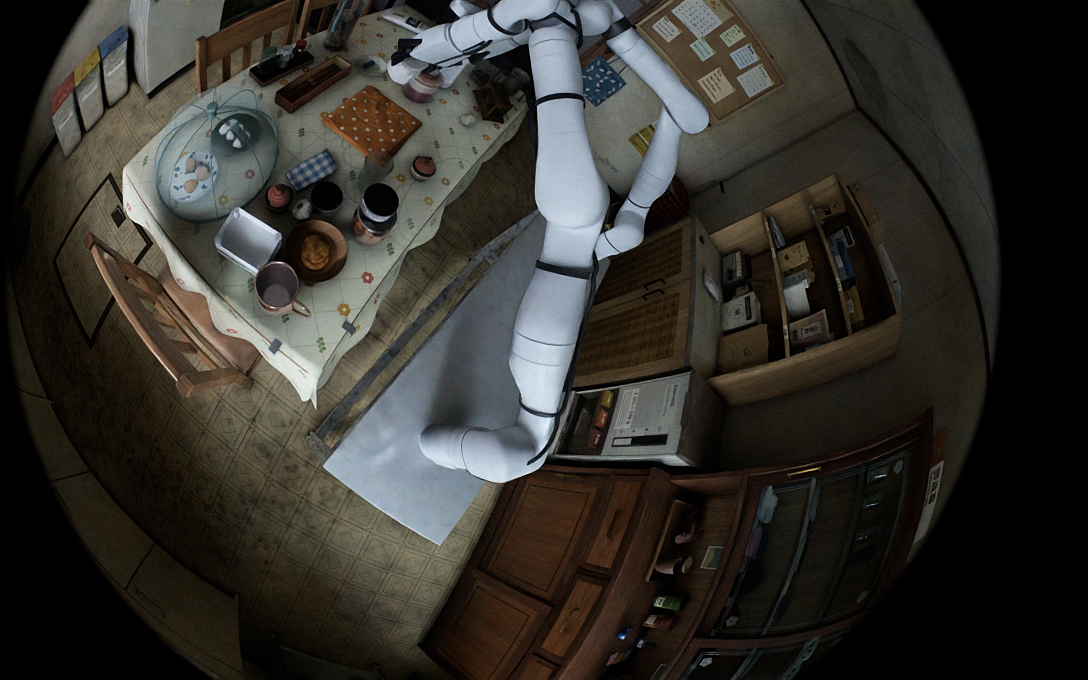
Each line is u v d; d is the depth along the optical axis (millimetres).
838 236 1036
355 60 880
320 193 682
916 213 592
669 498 918
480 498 1372
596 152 2569
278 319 581
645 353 1347
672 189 2140
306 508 945
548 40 398
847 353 715
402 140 883
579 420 1356
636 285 1696
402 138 884
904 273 634
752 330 1219
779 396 1036
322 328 632
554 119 405
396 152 865
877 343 607
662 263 1629
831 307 996
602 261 1351
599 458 1152
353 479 614
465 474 766
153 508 478
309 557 845
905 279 621
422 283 1584
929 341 391
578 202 404
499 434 525
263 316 563
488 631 778
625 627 624
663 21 1563
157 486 551
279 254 618
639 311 1551
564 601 737
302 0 1389
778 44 1247
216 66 1146
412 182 869
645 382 1234
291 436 1032
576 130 398
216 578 510
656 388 1168
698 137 2095
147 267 813
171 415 735
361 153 805
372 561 985
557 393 494
